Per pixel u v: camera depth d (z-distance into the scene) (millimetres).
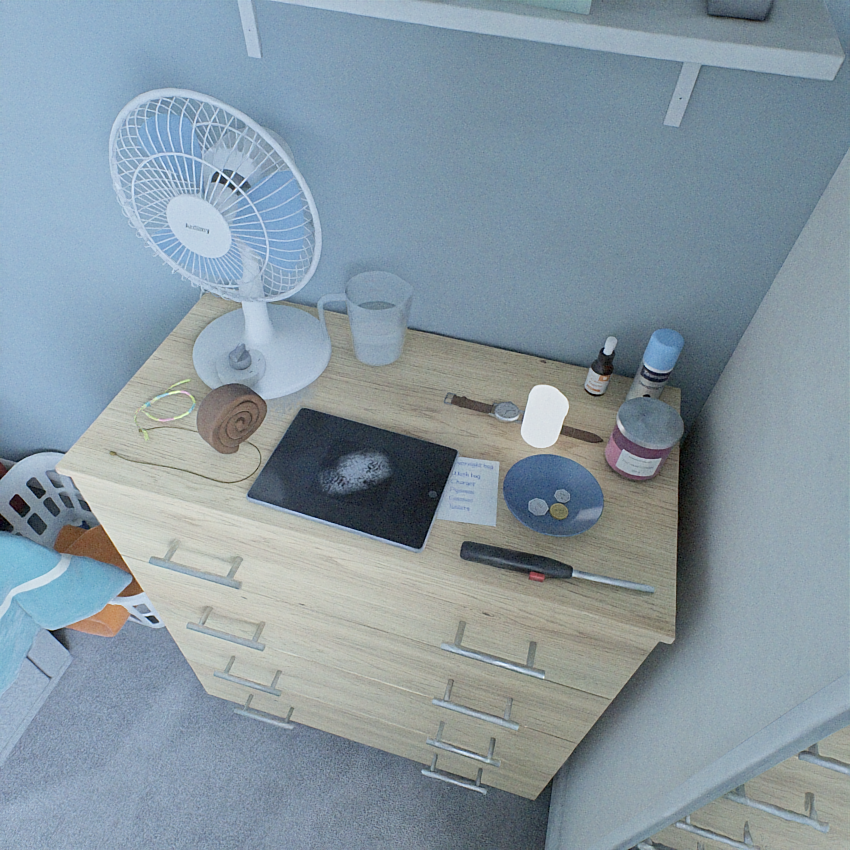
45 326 1358
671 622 731
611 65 714
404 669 1037
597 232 859
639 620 731
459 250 939
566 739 1061
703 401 1018
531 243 898
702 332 927
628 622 729
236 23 794
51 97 946
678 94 709
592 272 905
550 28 538
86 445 860
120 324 1284
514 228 888
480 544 763
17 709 1406
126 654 1624
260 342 950
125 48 858
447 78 770
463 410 934
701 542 869
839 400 584
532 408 843
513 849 1388
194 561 951
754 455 755
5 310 1356
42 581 1254
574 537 800
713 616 761
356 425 894
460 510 818
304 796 1435
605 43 535
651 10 557
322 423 894
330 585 882
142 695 1561
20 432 1740
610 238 860
